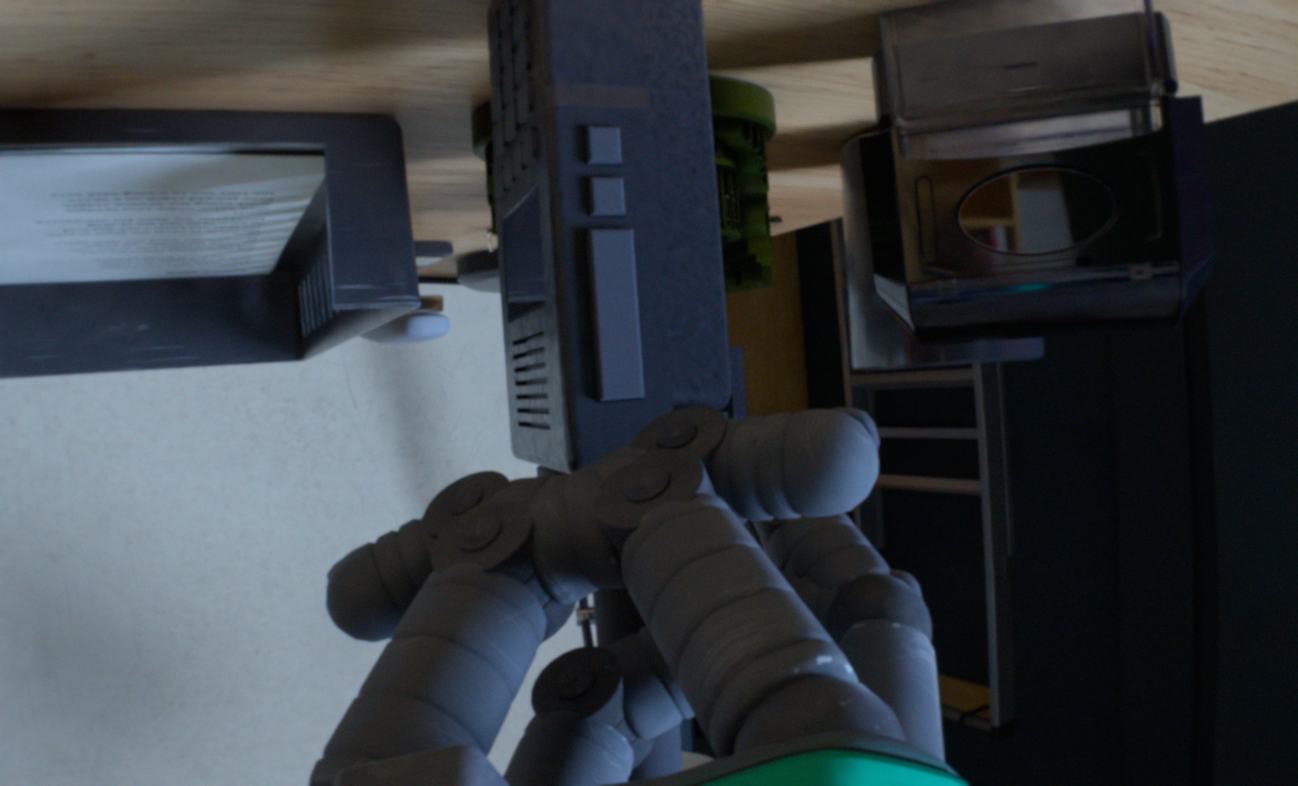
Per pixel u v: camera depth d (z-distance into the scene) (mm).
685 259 178
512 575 137
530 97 177
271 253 505
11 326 513
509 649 129
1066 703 1799
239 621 685
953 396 2035
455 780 71
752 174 308
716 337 180
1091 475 1732
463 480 158
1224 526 1339
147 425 657
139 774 640
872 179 246
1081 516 1756
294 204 387
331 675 719
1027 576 1879
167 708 654
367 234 291
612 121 172
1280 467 1256
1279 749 1259
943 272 232
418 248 550
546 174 170
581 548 139
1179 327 1441
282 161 317
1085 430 1739
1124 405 1543
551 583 139
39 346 522
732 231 301
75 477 629
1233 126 1280
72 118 251
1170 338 1457
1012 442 1898
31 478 614
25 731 601
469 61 258
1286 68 291
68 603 623
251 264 536
